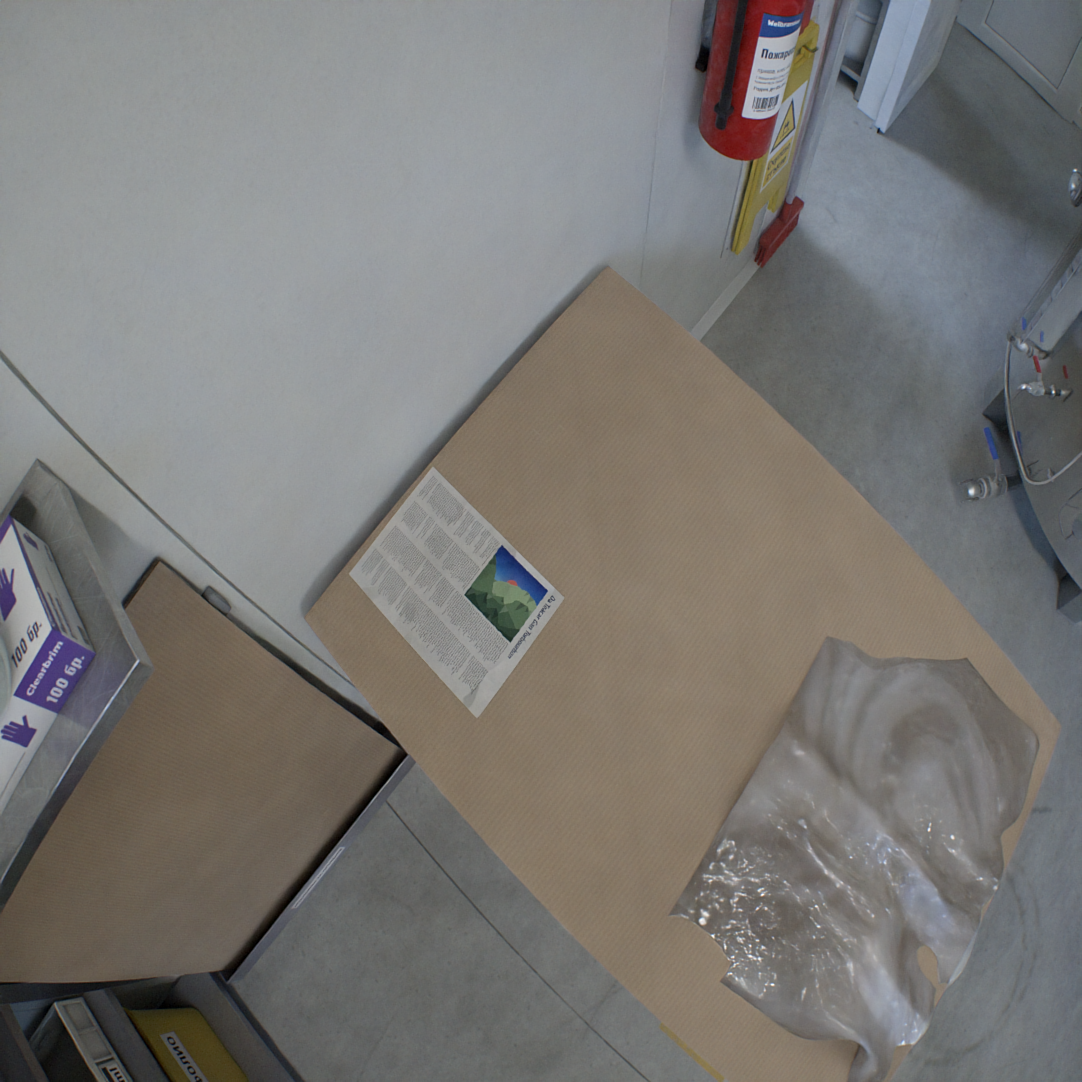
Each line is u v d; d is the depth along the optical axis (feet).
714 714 3.300
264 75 1.599
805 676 3.345
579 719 3.303
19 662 1.292
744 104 3.363
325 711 4.162
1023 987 4.955
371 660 3.395
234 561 2.846
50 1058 3.083
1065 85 8.612
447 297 3.117
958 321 7.370
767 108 3.380
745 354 7.146
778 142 5.145
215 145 1.612
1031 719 3.215
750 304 7.355
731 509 3.627
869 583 3.488
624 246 4.373
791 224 7.117
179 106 1.424
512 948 5.394
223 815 3.698
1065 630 6.127
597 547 3.568
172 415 2.072
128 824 2.883
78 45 1.044
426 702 3.331
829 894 2.998
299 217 2.076
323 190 2.092
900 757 3.197
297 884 5.343
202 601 2.665
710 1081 4.964
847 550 3.548
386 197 2.375
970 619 3.410
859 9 7.741
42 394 1.520
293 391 2.584
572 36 2.599
